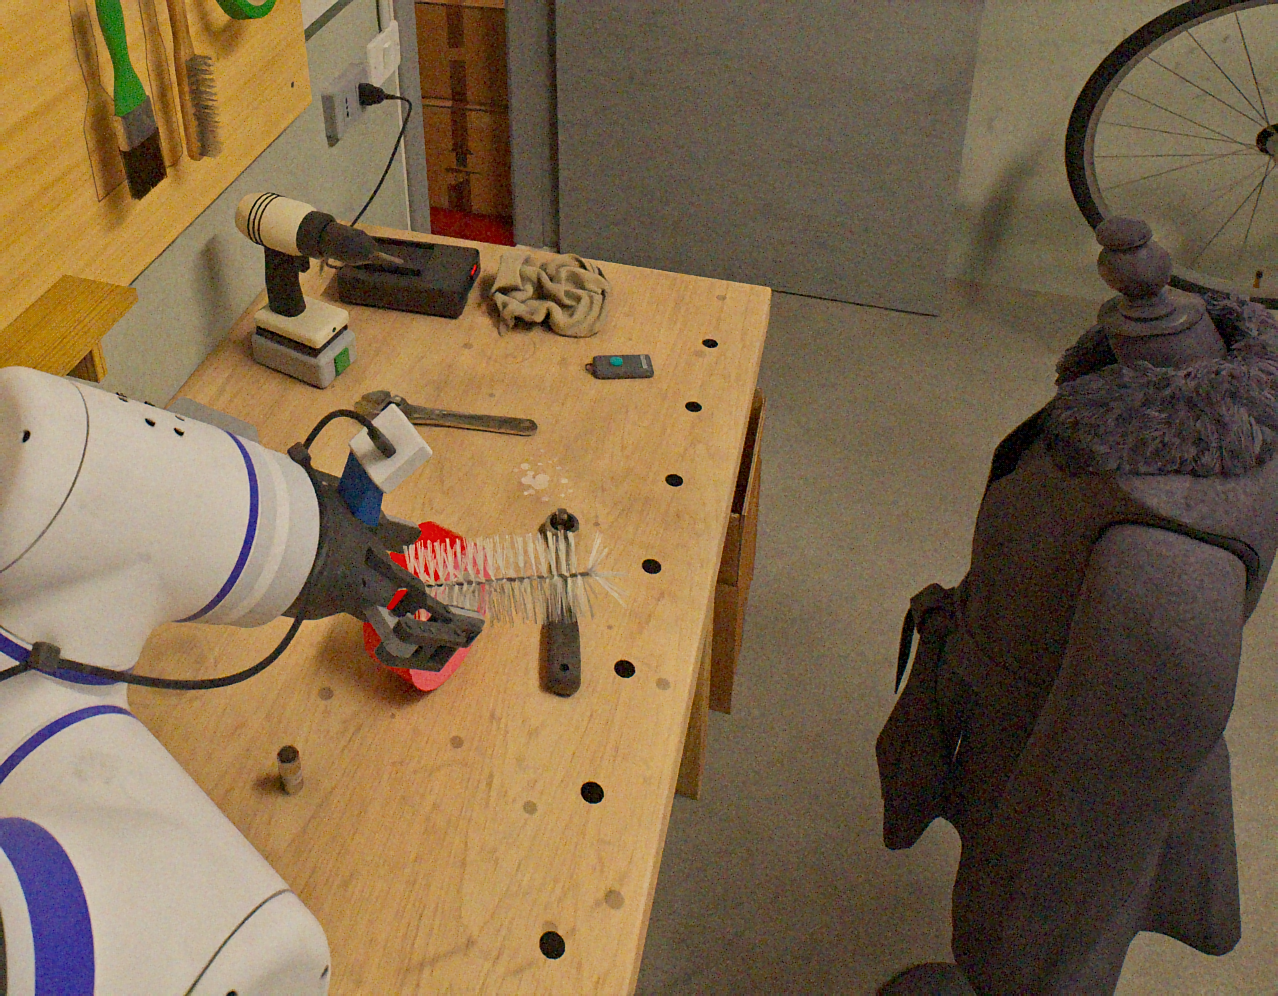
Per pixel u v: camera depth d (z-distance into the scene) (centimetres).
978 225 284.9
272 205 136.4
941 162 263.6
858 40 260.0
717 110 281.0
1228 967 154.4
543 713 99.3
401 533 78.3
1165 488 90.8
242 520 58.9
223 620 60.9
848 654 201.4
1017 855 99.4
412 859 89.4
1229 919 112.7
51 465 51.6
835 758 185.1
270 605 61.5
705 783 183.6
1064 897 97.4
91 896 41.2
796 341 277.4
